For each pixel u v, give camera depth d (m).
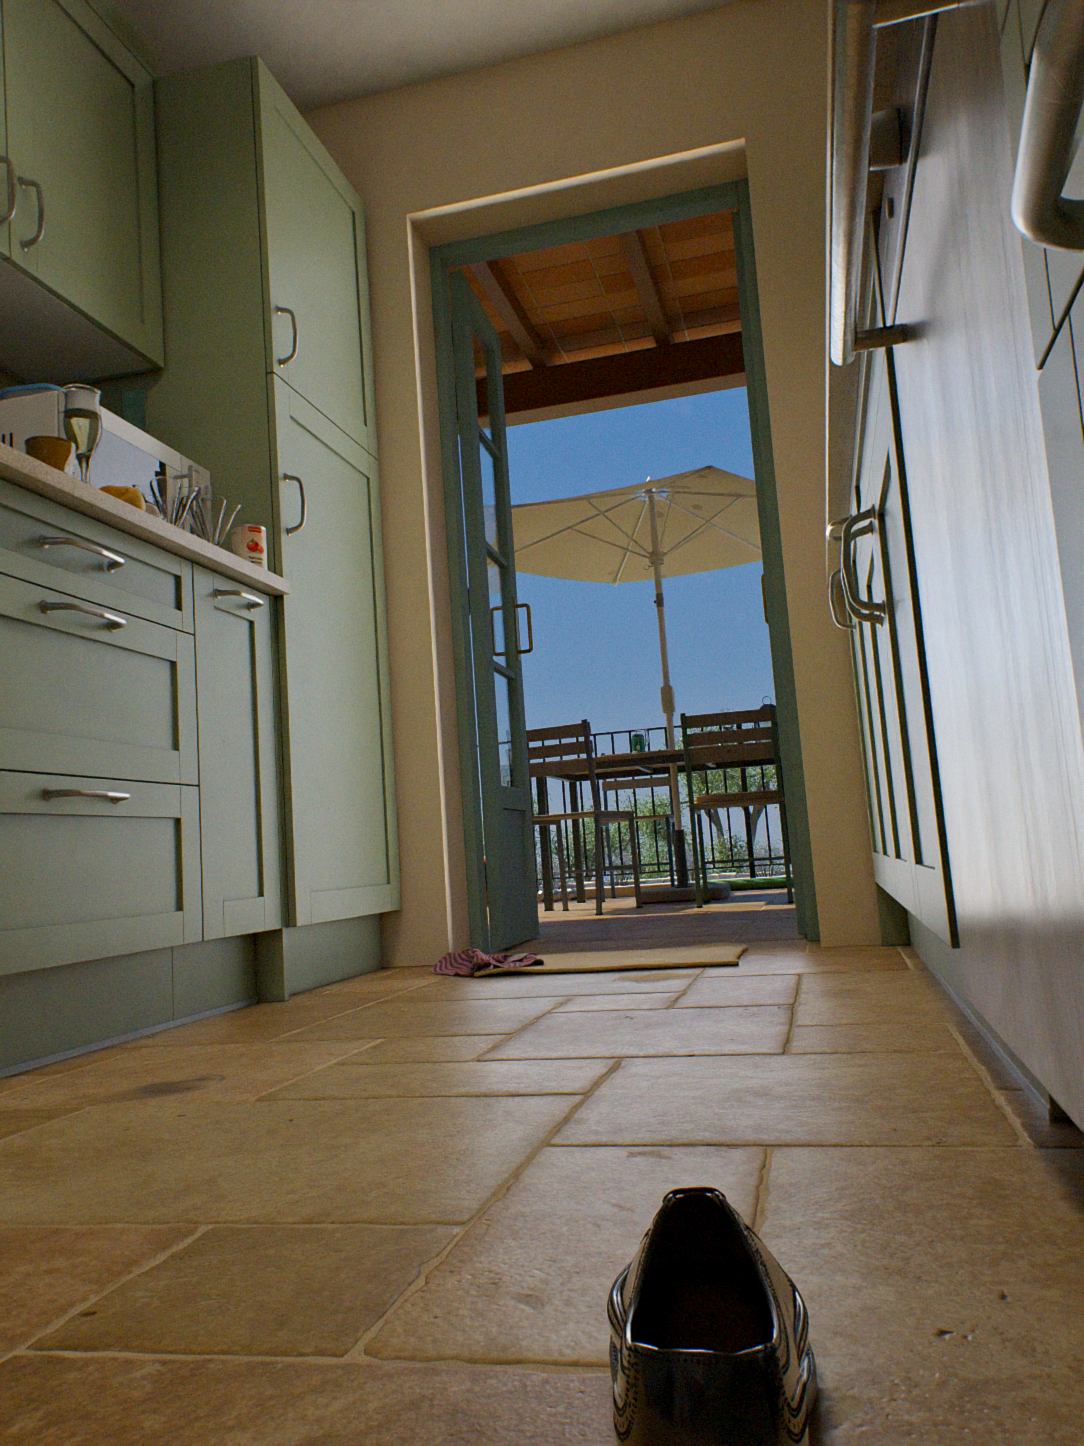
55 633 1.720
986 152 0.539
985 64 0.525
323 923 2.589
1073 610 0.421
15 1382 0.602
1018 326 0.500
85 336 2.371
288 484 2.491
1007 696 0.615
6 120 2.108
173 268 2.569
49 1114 1.311
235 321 2.513
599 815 4.794
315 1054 1.589
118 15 2.482
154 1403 0.563
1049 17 0.207
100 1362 0.616
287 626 2.416
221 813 2.135
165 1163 1.036
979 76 0.541
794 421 2.797
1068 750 0.480
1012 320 0.511
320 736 2.540
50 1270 0.771
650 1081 1.239
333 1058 1.543
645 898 5.421
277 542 2.431
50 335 2.358
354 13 2.899
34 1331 0.668
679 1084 1.213
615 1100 1.156
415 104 3.161
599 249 4.425
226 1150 1.067
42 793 1.646
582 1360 0.572
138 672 1.918
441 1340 0.607
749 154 2.899
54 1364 0.619
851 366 1.448
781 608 2.931
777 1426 0.364
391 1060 1.494
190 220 2.570
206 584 2.149
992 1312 0.599
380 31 2.964
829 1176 0.851
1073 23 0.204
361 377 3.010
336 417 2.795
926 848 1.238
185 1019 2.050
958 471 0.715
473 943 3.046
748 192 3.073
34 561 1.679
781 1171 0.871
